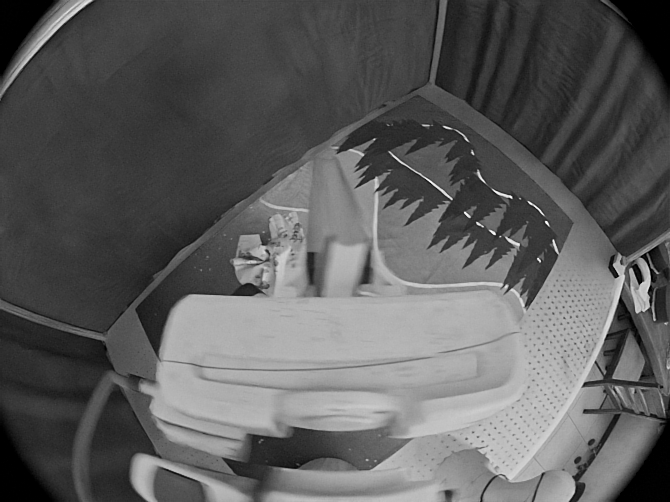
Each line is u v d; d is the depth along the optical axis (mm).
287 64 562
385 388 108
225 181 729
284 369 117
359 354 119
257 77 538
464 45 715
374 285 180
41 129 219
